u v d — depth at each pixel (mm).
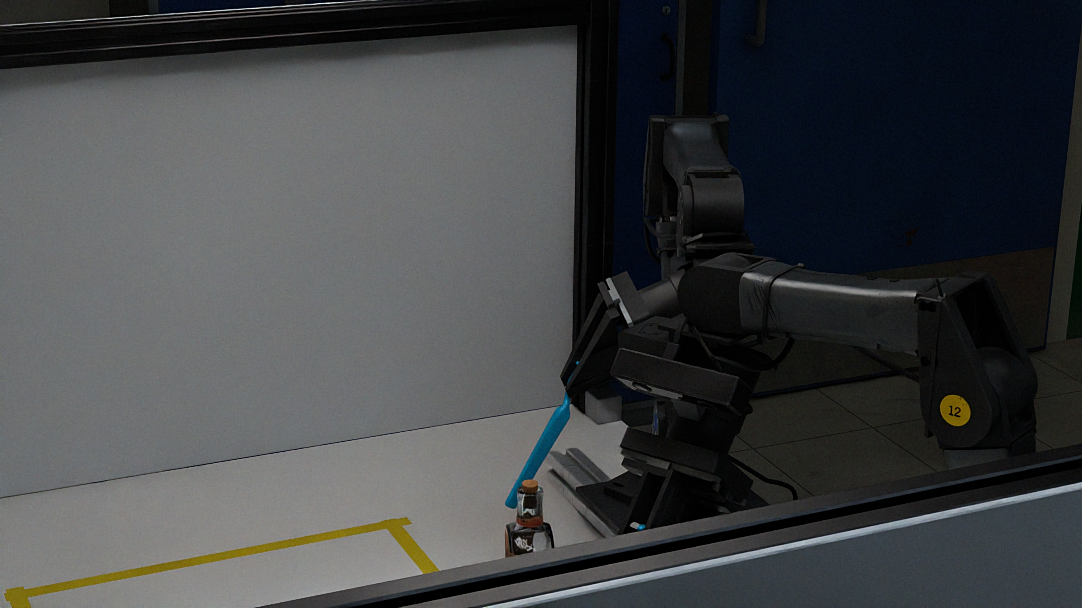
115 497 2196
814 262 4497
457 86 2265
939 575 913
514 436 2378
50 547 2073
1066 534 941
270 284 2246
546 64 2305
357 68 2203
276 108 2178
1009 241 4722
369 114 2229
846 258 4532
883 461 4224
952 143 4549
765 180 4364
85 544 2081
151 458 2255
